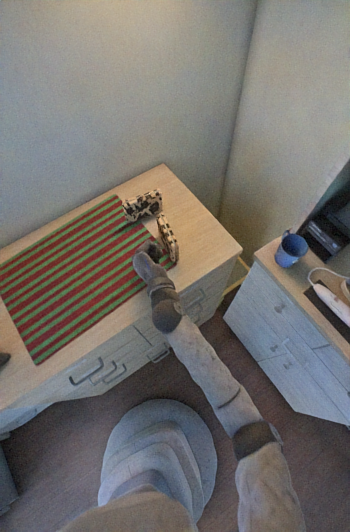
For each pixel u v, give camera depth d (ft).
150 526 1.232
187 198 2.808
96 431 4.448
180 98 2.486
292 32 2.061
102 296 2.336
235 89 2.809
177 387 4.745
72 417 4.544
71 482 4.127
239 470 1.264
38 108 1.821
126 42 1.822
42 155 2.113
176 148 3.003
